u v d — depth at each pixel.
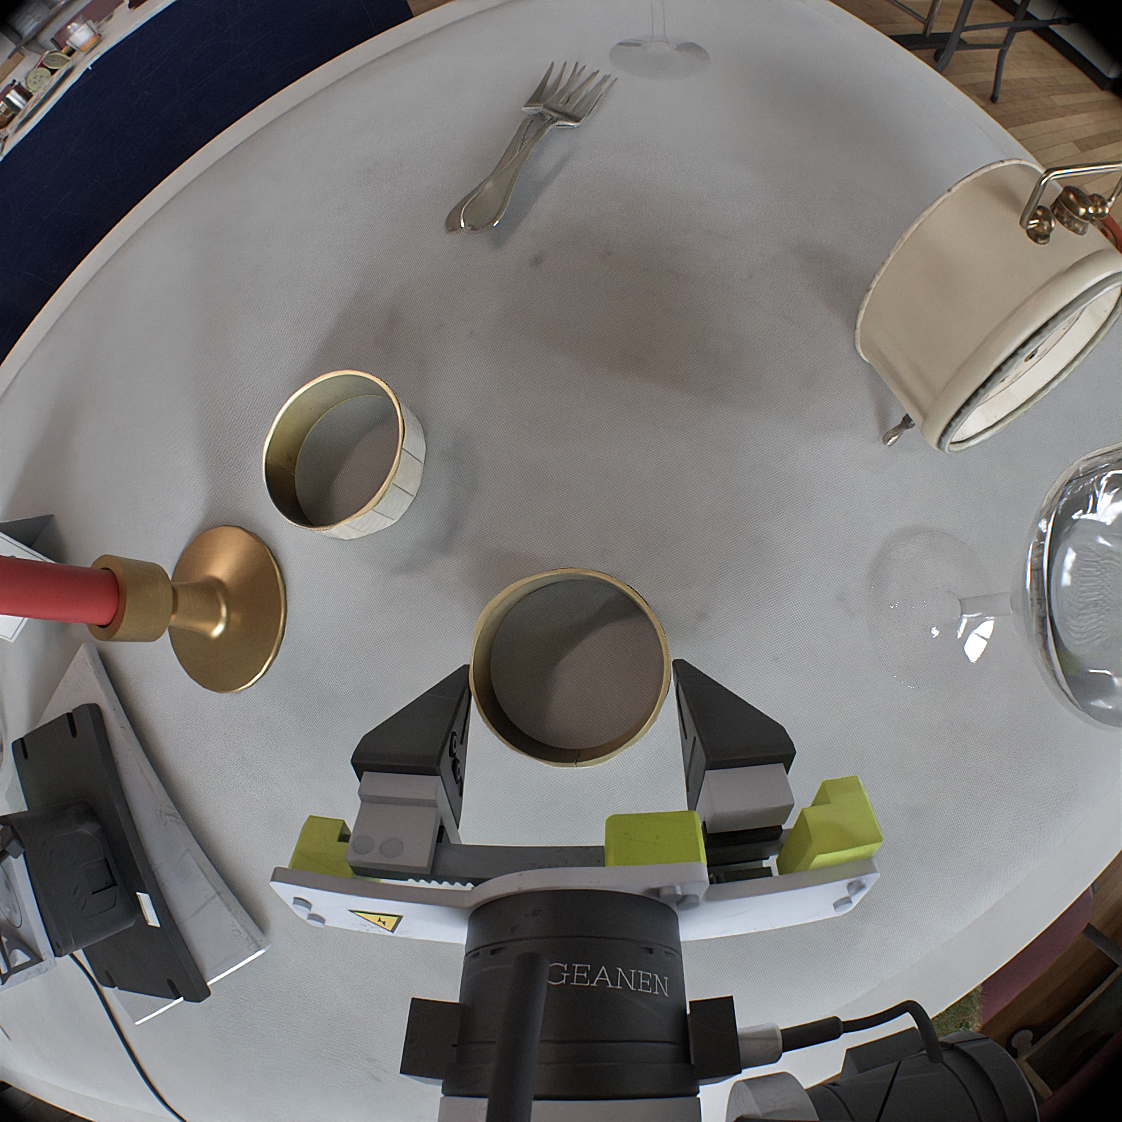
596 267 0.224
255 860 0.217
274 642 0.223
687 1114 0.065
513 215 0.236
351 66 0.288
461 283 0.235
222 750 0.227
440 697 0.176
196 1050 0.204
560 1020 0.080
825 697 0.186
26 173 0.645
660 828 0.118
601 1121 0.060
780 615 0.194
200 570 0.229
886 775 0.174
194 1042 0.205
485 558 0.216
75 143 0.672
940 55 0.908
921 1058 0.061
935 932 0.158
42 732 0.229
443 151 0.251
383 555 0.223
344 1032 0.193
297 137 0.270
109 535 0.258
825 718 0.184
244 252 0.266
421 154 0.253
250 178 0.273
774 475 0.200
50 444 0.284
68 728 0.224
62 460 0.278
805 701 0.187
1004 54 0.670
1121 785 0.147
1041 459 0.177
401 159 0.255
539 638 0.208
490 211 0.228
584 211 0.230
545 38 0.252
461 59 0.259
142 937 0.201
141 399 0.267
